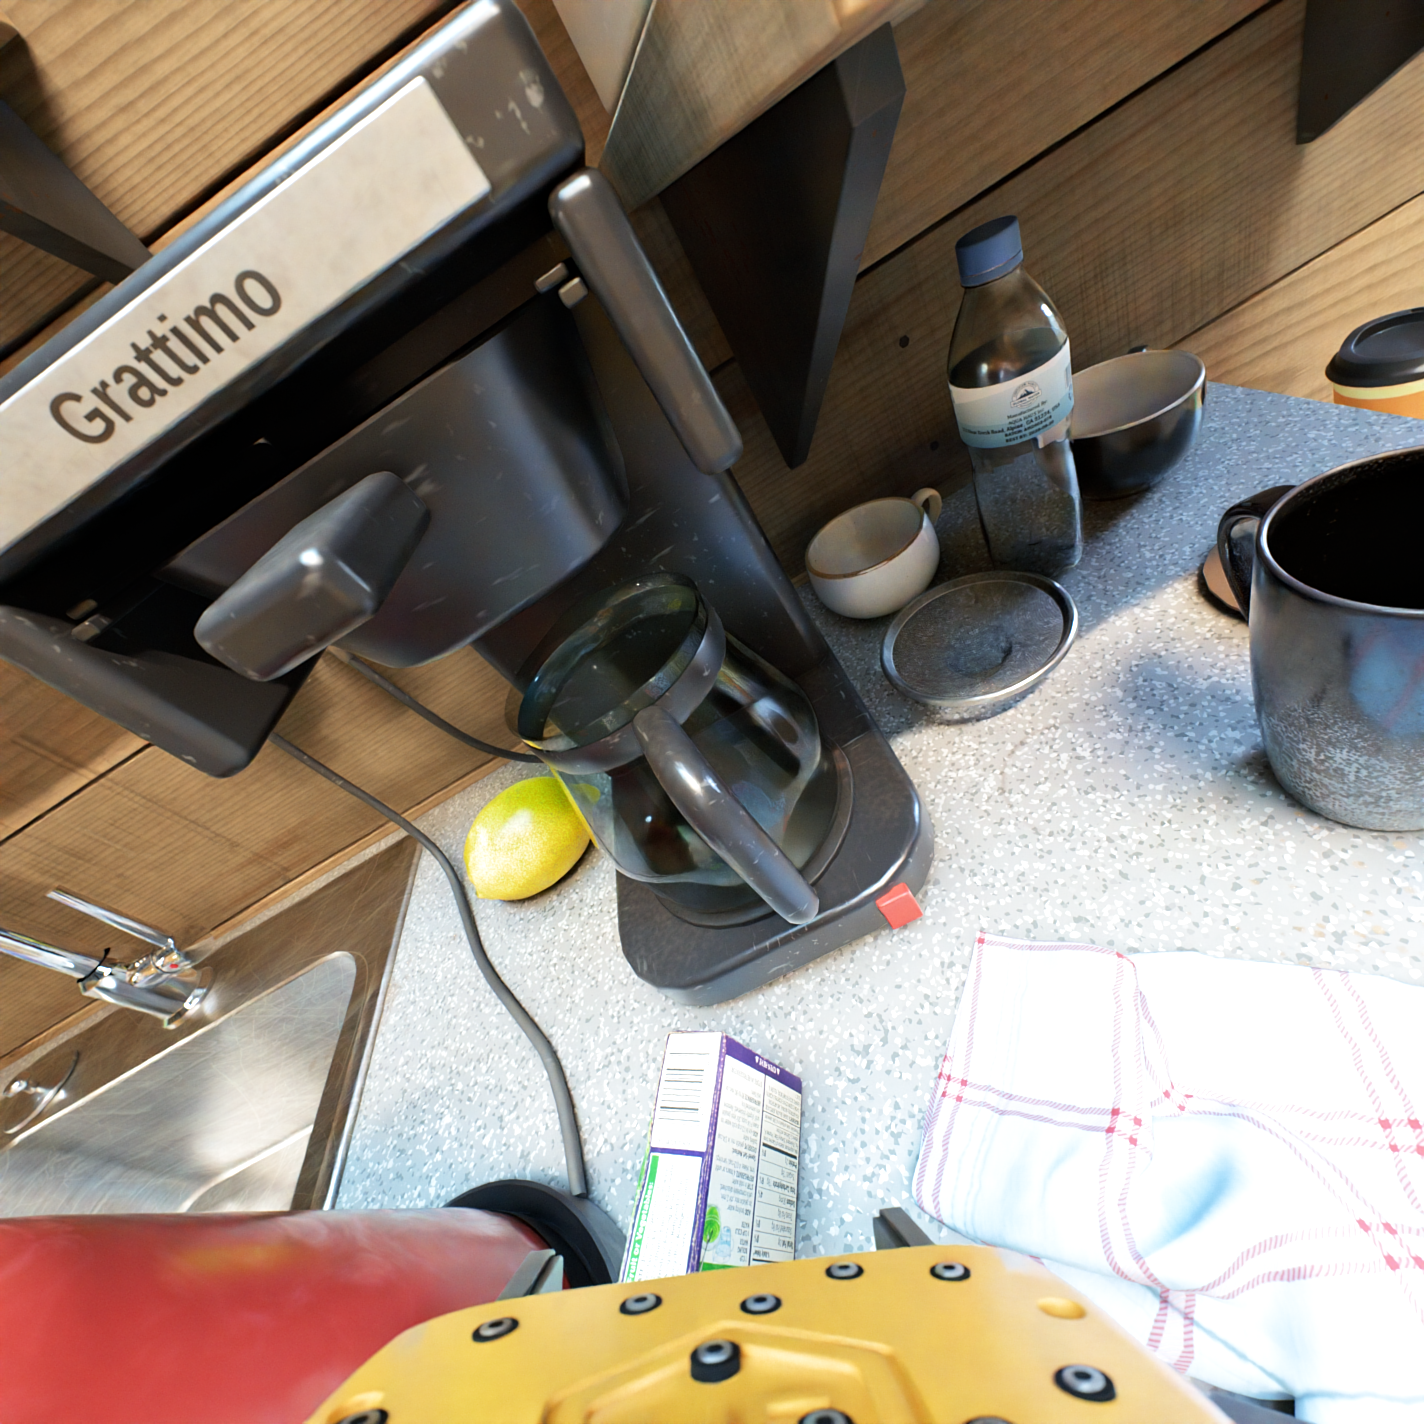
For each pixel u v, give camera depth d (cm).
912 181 39.6
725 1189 20.3
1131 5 37.1
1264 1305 15.6
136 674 15.7
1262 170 44.1
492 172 11.0
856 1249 22.3
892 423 48.3
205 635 10.5
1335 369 47.1
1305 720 20.6
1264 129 42.7
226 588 15.5
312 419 25.6
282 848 57.8
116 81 29.5
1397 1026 19.4
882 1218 14.2
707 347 42.2
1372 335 47.1
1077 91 38.9
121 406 11.8
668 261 38.9
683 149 15.0
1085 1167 18.6
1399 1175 17.3
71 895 46.5
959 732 35.5
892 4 7.1
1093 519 42.2
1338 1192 16.1
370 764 54.8
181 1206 62.3
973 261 28.9
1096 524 41.8
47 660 14.4
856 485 50.6
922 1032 26.0
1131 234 44.5
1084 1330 6.9
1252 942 22.8
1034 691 35.0
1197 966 22.7
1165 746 29.3
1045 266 44.4
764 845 20.5
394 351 24.8
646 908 32.8
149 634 16.5
